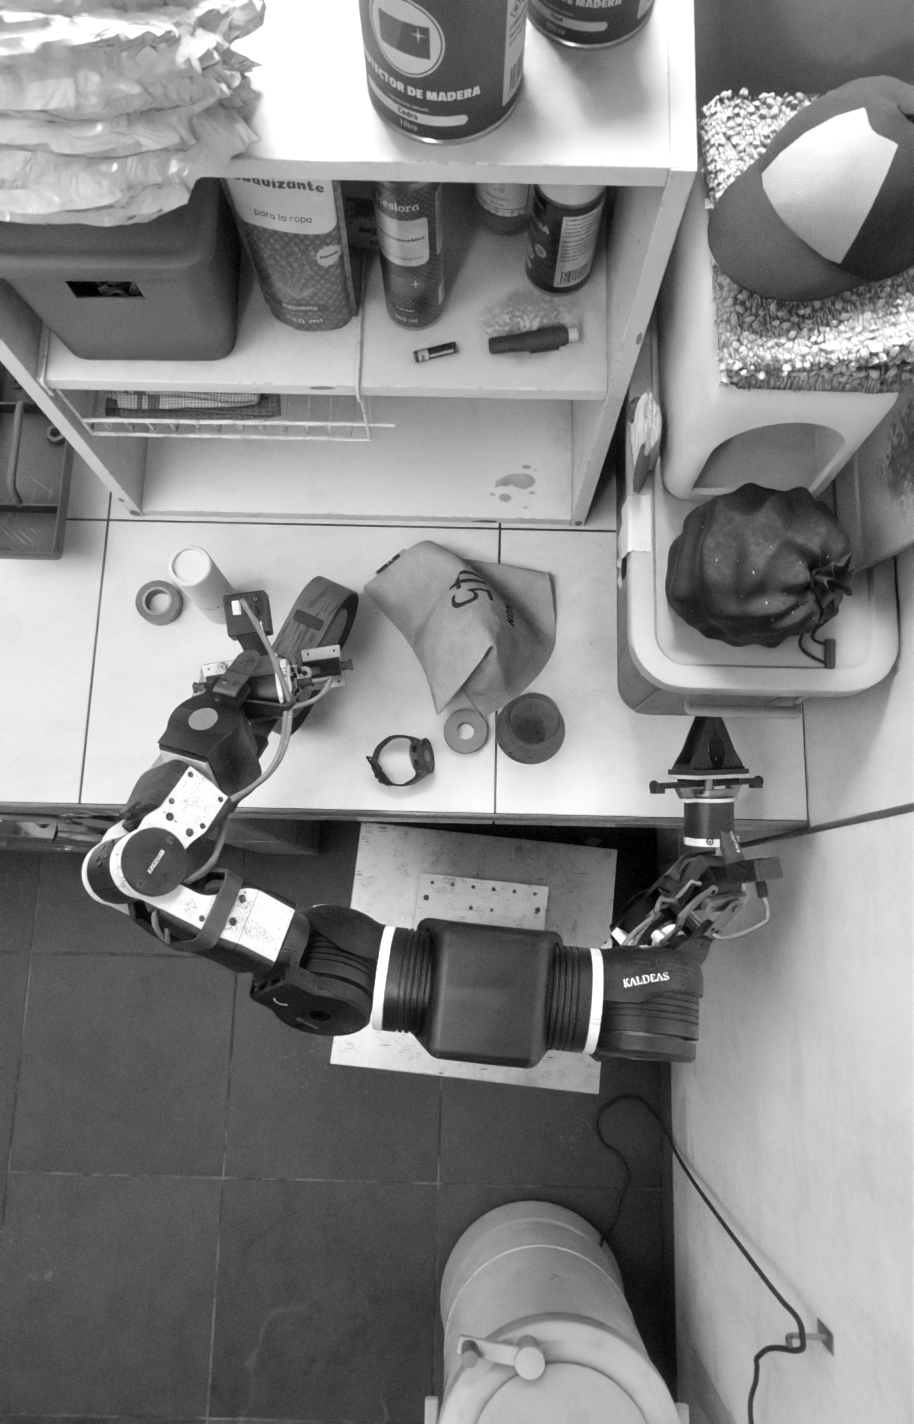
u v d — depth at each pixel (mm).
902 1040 915
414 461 1247
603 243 958
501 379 929
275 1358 1905
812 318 740
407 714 1201
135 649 1217
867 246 694
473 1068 1560
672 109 655
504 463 1247
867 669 921
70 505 1254
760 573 818
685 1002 872
